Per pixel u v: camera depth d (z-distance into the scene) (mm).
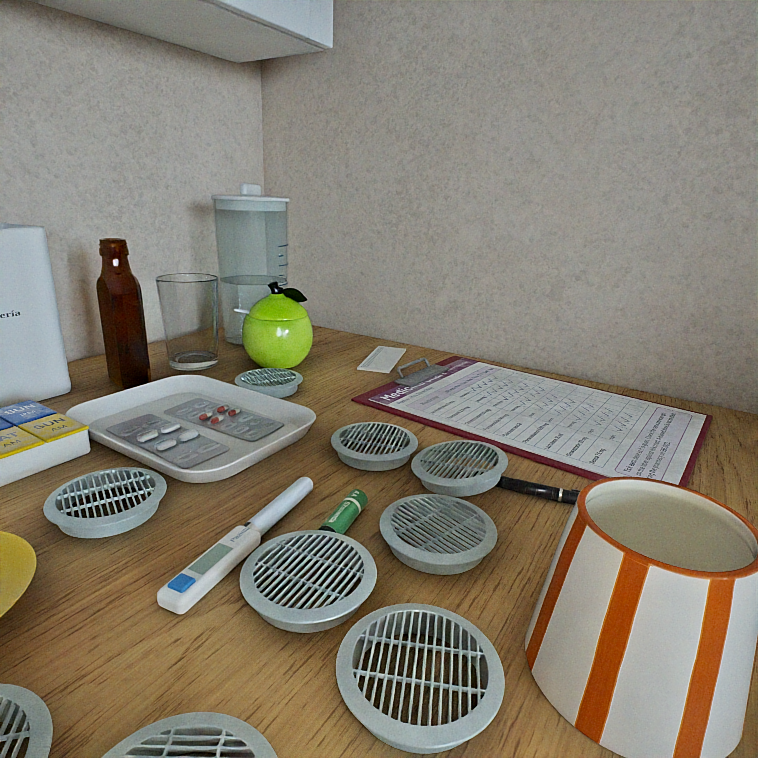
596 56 586
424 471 392
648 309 625
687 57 542
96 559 307
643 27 556
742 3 508
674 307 610
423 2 672
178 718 201
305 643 255
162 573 298
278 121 843
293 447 454
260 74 837
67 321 661
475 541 316
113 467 409
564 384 629
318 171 827
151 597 280
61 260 639
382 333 843
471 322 754
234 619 268
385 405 546
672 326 616
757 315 569
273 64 820
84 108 624
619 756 207
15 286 487
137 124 684
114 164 669
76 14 593
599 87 592
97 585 286
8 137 564
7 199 576
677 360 623
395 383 613
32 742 189
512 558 323
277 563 288
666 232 595
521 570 313
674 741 199
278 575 300
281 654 248
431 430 499
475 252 723
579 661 215
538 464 442
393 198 769
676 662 193
